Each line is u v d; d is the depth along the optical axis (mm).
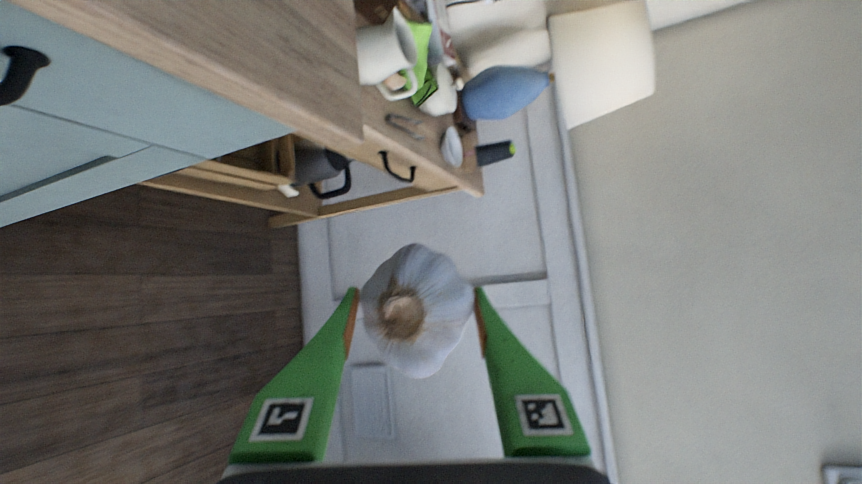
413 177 925
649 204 1080
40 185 491
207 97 325
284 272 1466
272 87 285
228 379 1208
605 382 1096
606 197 1125
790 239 954
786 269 953
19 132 351
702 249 1025
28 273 833
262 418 125
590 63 824
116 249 985
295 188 1262
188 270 1142
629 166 1106
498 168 1255
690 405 1014
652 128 1089
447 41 828
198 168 909
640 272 1079
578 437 123
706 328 1010
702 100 1046
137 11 206
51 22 230
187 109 341
